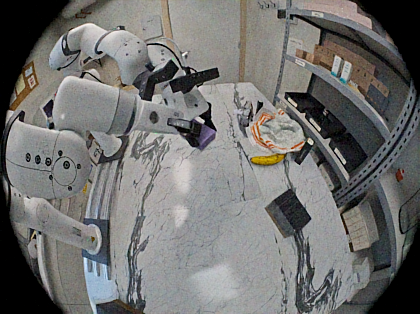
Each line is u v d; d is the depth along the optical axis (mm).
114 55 158
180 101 292
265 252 324
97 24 512
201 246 349
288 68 1070
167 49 250
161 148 592
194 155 558
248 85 986
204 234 372
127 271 276
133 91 1138
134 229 373
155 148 595
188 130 253
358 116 507
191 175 501
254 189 455
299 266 275
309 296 192
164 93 280
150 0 595
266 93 1667
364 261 233
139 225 384
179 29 1060
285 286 243
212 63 1546
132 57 178
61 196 70
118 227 371
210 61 1517
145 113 185
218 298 245
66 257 304
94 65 959
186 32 1116
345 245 266
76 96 87
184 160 545
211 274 295
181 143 604
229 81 1823
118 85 1269
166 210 420
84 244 229
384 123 185
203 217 405
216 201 437
